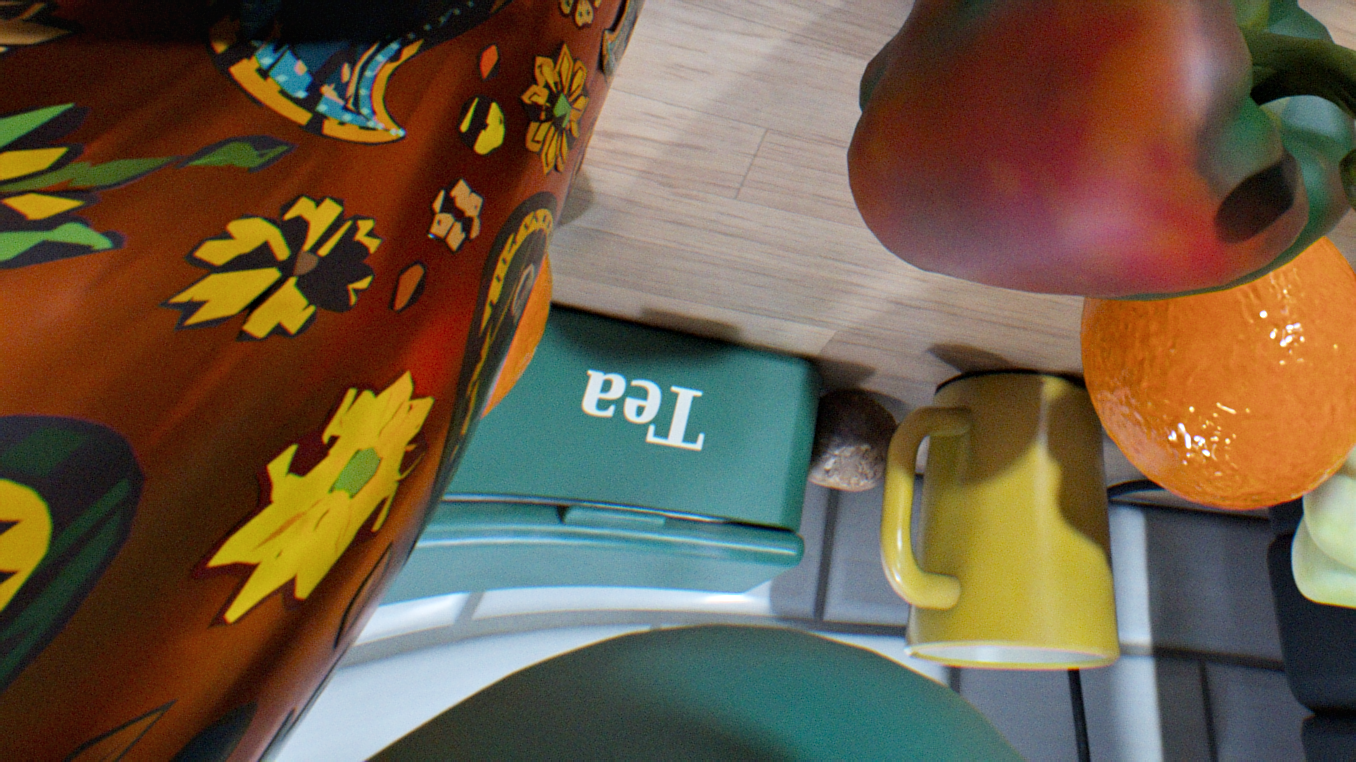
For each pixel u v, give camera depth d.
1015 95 0.121
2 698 0.073
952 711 0.059
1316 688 0.387
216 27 0.088
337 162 0.088
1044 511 0.322
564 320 0.318
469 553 0.280
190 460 0.077
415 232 0.093
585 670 0.055
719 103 0.222
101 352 0.076
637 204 0.263
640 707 0.051
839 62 0.209
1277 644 0.515
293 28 0.091
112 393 0.076
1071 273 0.125
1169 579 0.510
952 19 0.138
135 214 0.079
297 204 0.085
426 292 0.093
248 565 0.080
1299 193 0.122
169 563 0.077
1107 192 0.113
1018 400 0.349
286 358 0.081
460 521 0.273
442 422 0.095
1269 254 0.121
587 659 0.057
